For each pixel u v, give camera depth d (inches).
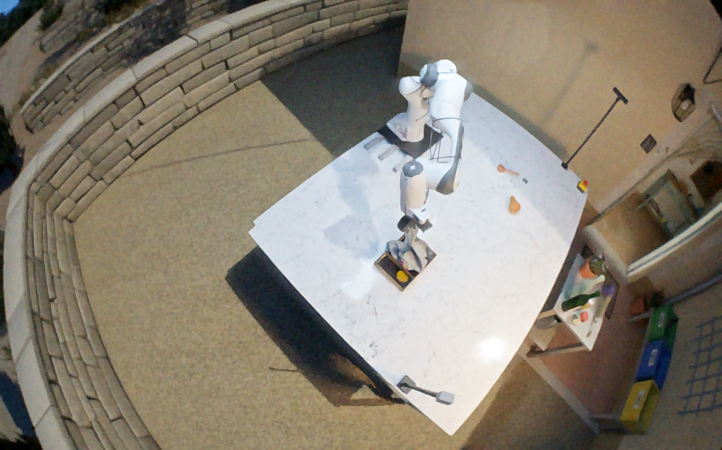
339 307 44.38
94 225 85.82
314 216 51.52
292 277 46.29
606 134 60.88
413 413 64.81
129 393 59.84
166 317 73.01
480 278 47.12
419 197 34.90
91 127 70.70
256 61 115.46
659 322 52.47
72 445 23.45
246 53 107.57
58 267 60.74
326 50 139.89
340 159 57.85
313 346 72.72
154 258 81.40
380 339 42.27
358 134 107.44
